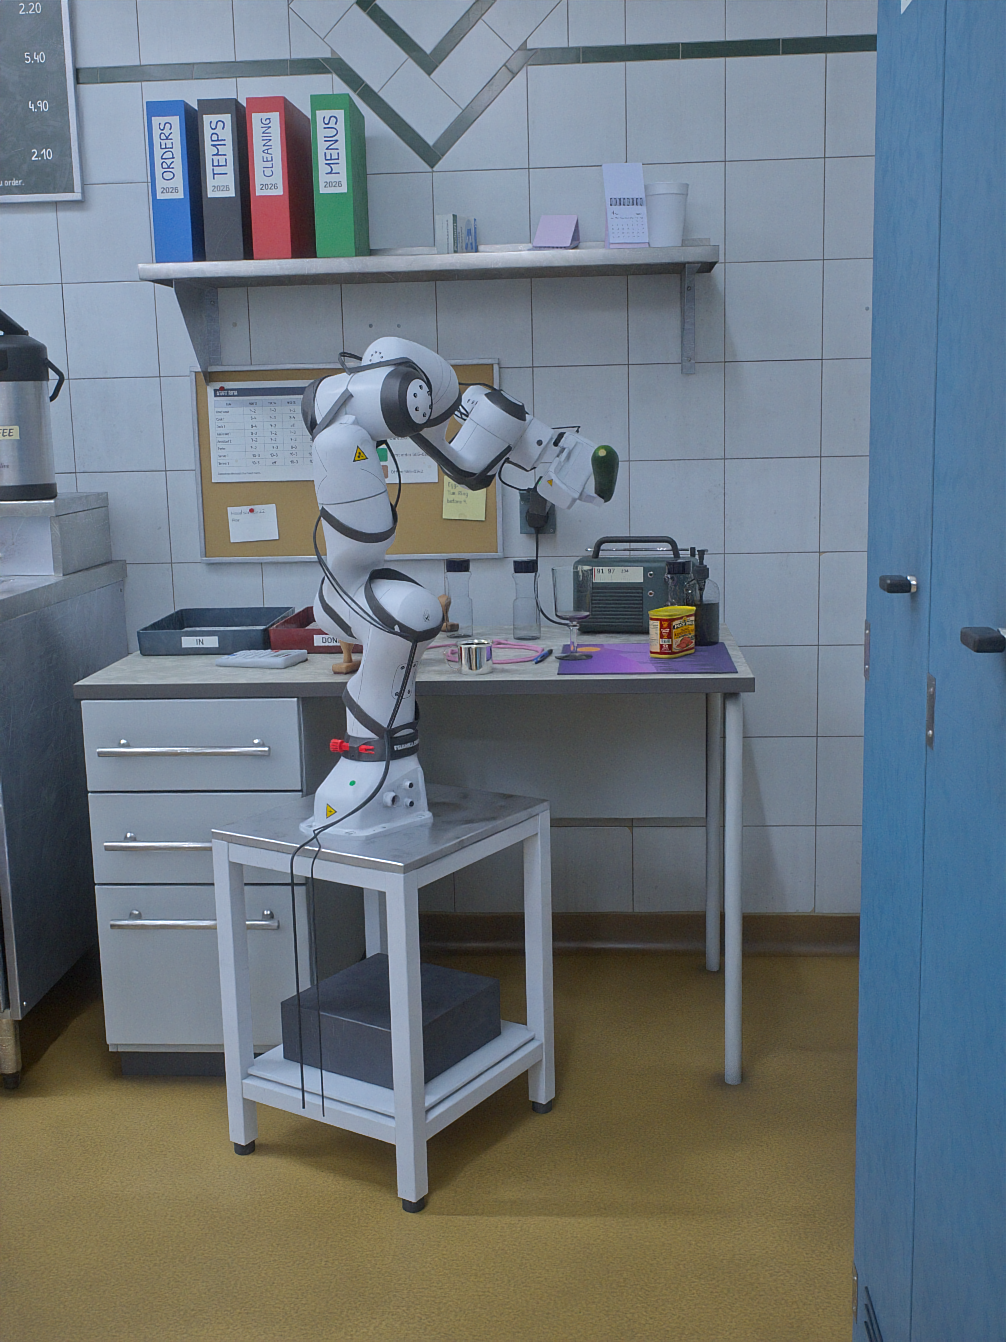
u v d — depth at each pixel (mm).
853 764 3240
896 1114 1398
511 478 3184
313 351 3168
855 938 3303
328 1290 2087
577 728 3157
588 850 3317
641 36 3009
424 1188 2289
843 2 2971
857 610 3181
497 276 3105
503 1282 2096
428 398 2316
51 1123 2601
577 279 3102
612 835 3307
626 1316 2011
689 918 3323
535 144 3061
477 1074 2423
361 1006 2441
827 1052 2808
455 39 3036
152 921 2619
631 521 3182
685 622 2716
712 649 2790
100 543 3170
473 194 3087
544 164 3067
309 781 2663
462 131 3067
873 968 1514
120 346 3195
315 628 2861
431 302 3132
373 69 3058
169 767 2620
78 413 3228
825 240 3053
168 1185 2382
